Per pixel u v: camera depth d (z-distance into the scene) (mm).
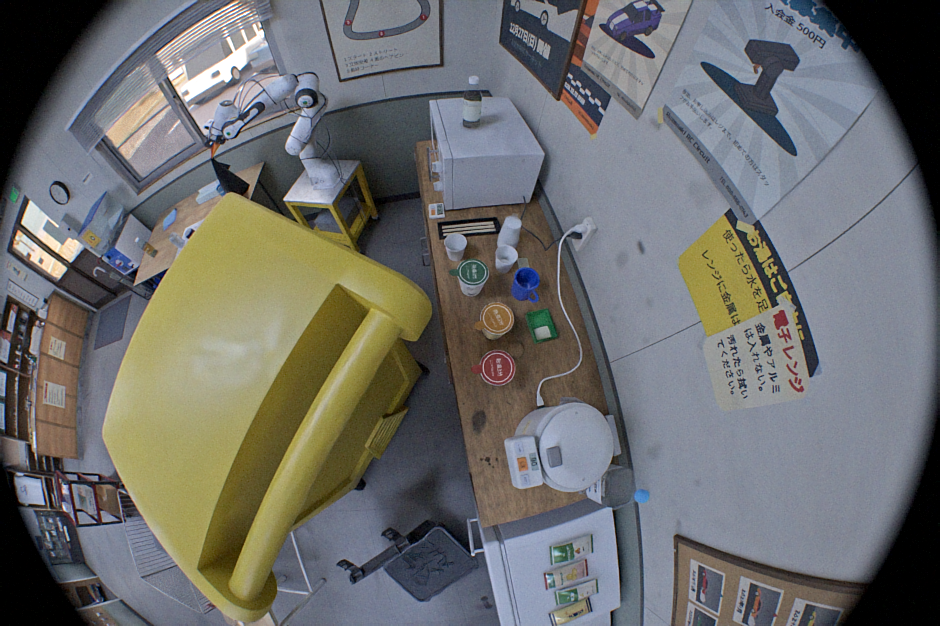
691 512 415
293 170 1549
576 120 657
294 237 459
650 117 397
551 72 659
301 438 375
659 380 560
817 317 171
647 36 280
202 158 1118
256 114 773
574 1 384
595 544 662
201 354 373
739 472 306
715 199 323
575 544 645
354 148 1548
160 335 375
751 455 285
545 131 860
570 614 544
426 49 1007
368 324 442
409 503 1408
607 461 532
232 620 522
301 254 447
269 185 1585
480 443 768
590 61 479
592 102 554
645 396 618
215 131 769
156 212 1244
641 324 611
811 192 141
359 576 857
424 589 1105
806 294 188
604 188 641
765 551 184
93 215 648
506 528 761
